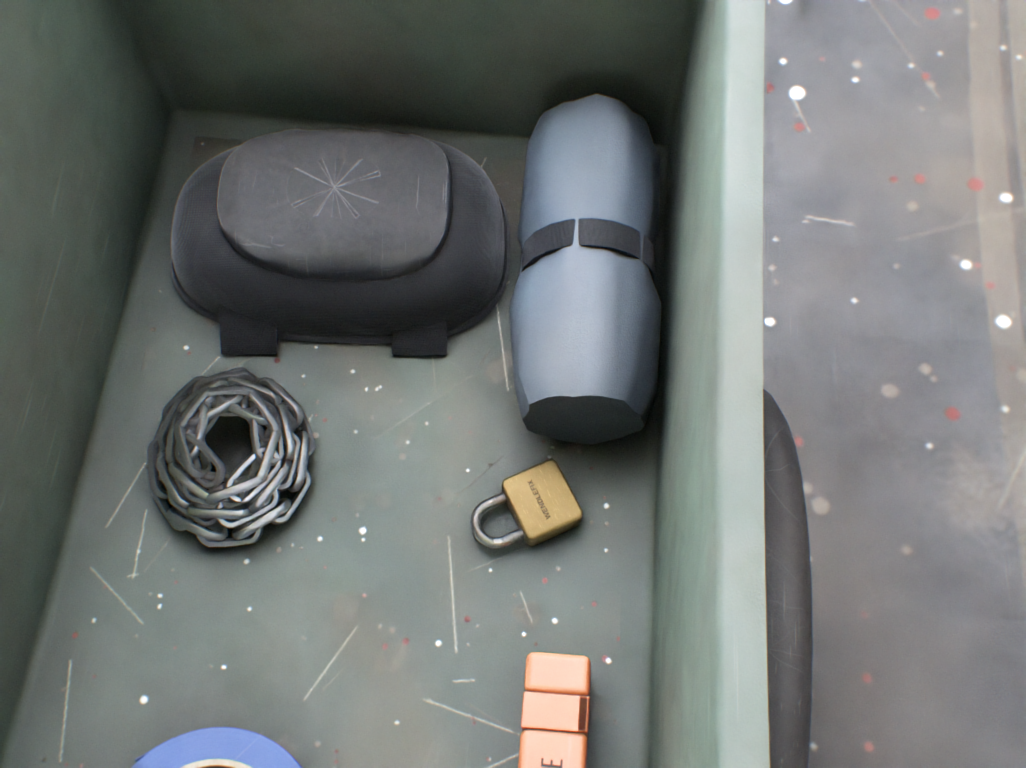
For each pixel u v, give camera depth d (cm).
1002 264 97.6
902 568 87.2
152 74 76.4
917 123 103.4
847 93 104.8
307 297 69.9
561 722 60.0
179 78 77.5
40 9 60.8
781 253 98.3
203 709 63.9
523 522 66.6
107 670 64.8
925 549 87.8
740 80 52.9
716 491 45.1
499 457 69.9
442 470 69.6
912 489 89.7
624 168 68.8
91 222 68.3
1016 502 89.3
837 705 83.3
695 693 46.7
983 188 100.6
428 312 71.0
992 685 83.9
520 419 71.0
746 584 43.2
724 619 42.7
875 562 87.4
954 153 102.1
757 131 51.8
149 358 72.8
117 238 72.2
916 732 82.6
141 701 64.1
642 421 66.2
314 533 68.0
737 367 47.0
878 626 85.5
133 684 64.5
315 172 70.4
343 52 73.7
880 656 84.6
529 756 59.4
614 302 65.2
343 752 62.9
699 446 50.6
